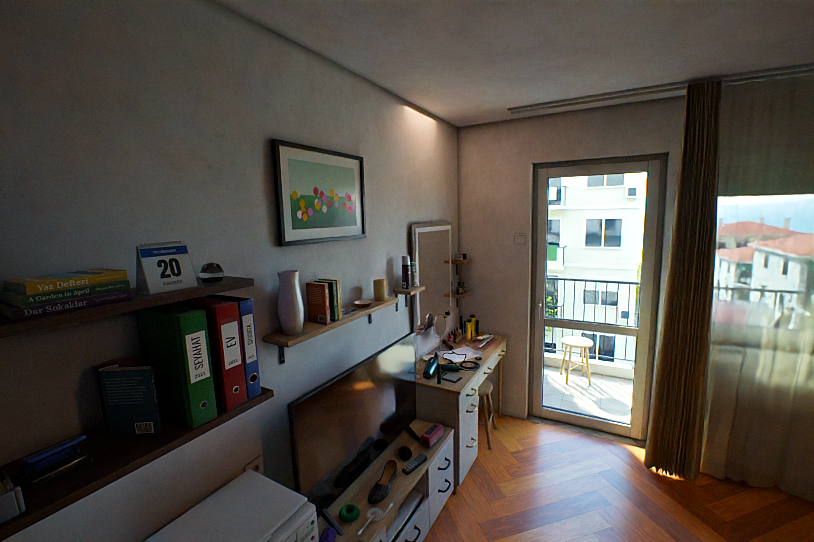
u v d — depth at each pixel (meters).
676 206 2.198
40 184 0.866
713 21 1.419
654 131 2.473
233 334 1.069
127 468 0.825
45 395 0.890
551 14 1.374
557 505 2.237
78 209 0.936
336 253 1.852
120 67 1.000
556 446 2.820
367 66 1.829
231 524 1.068
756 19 1.397
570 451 2.752
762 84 2.001
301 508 1.150
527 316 3.086
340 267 1.884
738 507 2.138
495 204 3.096
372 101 2.060
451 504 2.278
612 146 2.611
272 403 1.534
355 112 1.932
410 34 1.513
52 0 0.861
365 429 1.768
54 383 0.906
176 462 1.187
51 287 0.763
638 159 2.625
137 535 1.086
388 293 2.302
